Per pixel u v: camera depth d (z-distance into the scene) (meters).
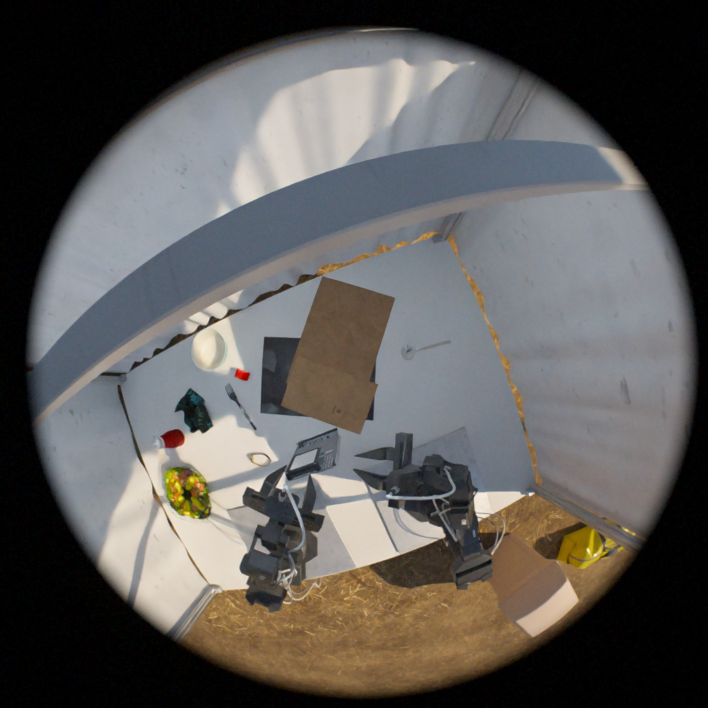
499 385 1.038
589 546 1.379
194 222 0.501
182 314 0.123
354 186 0.119
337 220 0.118
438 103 0.390
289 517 0.412
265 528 0.429
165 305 0.116
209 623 1.615
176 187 0.377
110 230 0.363
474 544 0.544
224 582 0.983
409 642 1.620
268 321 1.050
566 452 0.766
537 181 0.120
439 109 0.411
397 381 1.038
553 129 0.354
